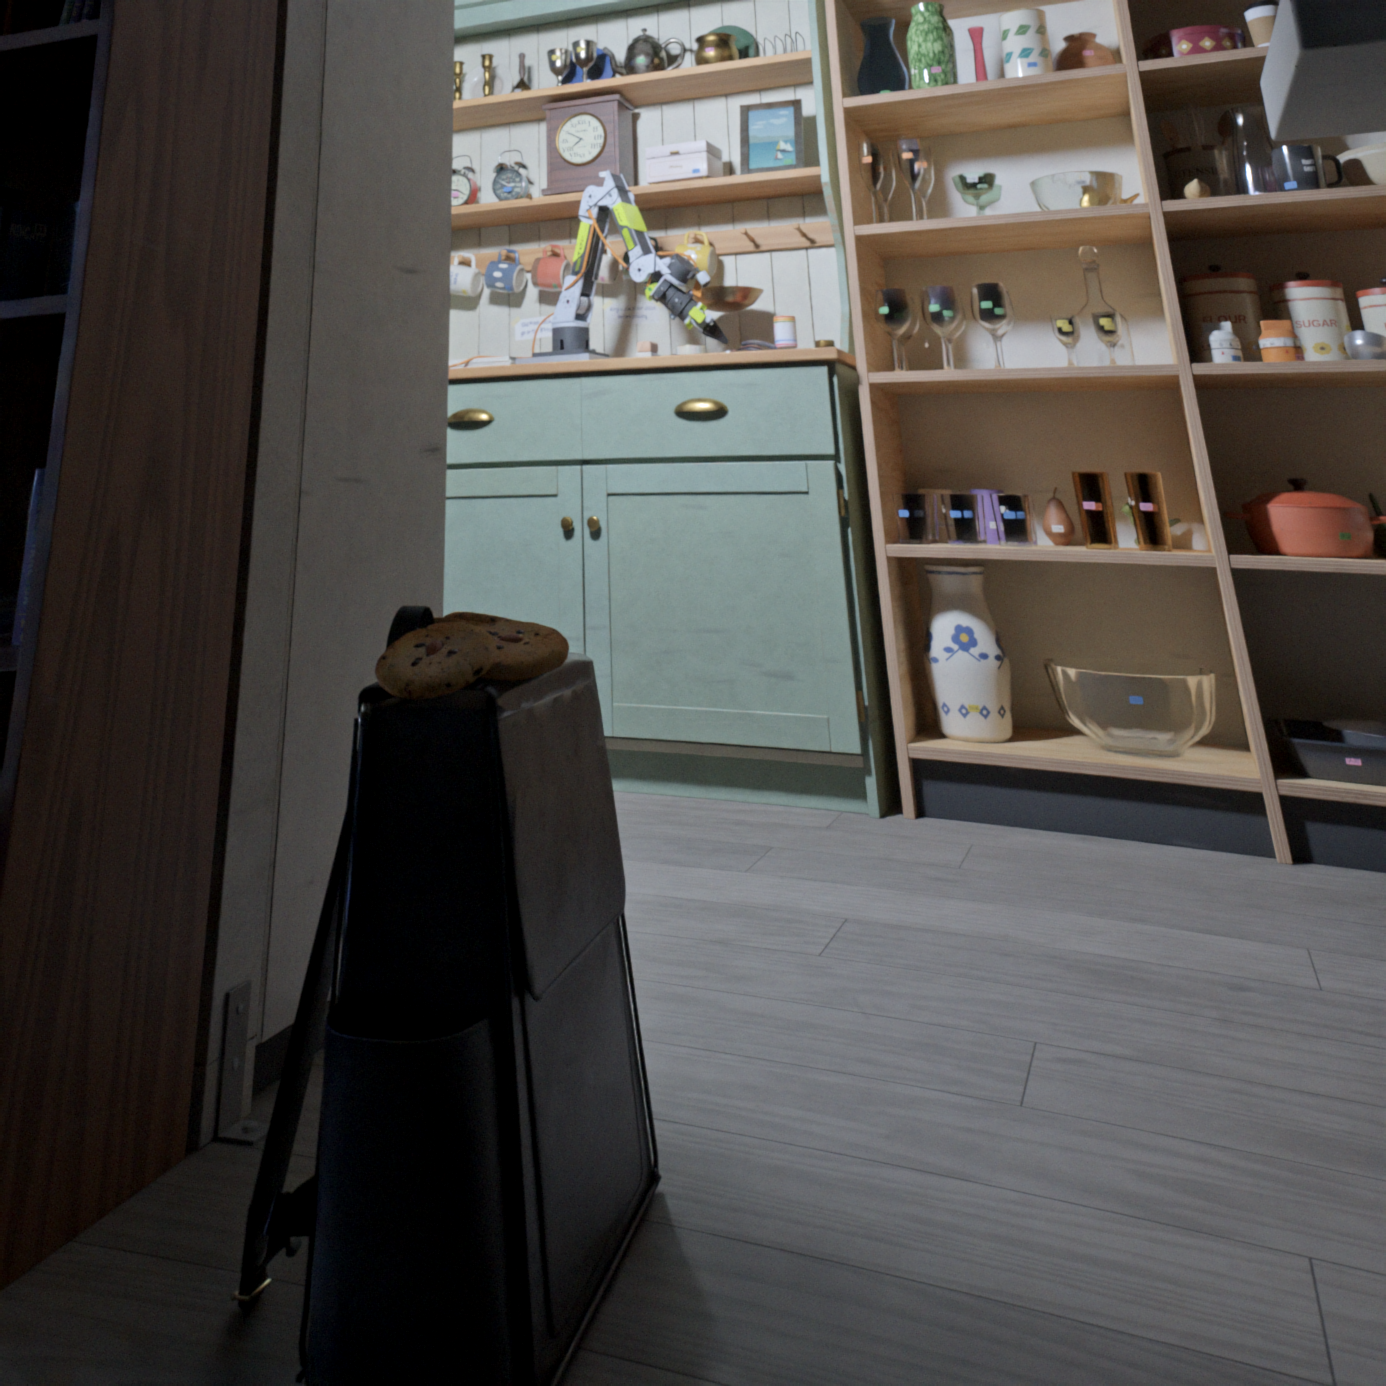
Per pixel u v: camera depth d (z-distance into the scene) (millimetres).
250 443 1514
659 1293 1075
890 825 2527
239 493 1471
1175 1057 1527
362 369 1731
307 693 1543
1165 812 2459
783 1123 1345
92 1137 1207
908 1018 1608
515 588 2954
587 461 2989
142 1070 1265
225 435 1461
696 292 3015
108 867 1248
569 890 1141
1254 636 2750
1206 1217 1203
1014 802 2548
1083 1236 1164
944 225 2853
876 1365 995
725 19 3574
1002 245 3046
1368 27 1196
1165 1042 1567
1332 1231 1193
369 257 1782
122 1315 1072
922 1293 1079
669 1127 1335
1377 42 1193
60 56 1450
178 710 1349
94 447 1282
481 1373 920
